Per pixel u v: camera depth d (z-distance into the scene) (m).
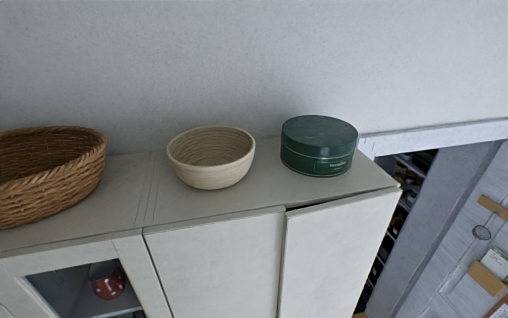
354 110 0.836
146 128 0.714
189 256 0.543
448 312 1.455
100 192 0.587
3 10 0.516
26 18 0.531
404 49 0.757
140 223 0.501
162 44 0.610
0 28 0.530
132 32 0.584
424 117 0.920
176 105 0.698
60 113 0.644
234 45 0.647
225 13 0.604
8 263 0.447
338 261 0.672
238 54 0.661
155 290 0.580
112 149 0.726
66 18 0.545
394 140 0.923
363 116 0.857
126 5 0.555
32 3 0.520
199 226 0.501
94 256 0.483
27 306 0.515
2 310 0.506
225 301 0.671
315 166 0.609
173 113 0.708
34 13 0.529
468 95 0.909
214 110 0.730
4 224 0.471
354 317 2.337
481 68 0.857
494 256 1.159
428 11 0.711
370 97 0.823
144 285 0.562
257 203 0.548
